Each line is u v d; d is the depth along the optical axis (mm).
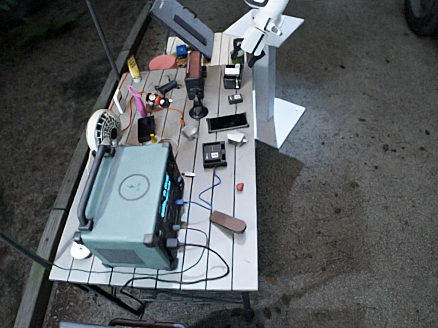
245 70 1399
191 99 1296
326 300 1422
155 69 1589
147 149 864
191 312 1457
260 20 1158
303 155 1975
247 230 918
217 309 1455
